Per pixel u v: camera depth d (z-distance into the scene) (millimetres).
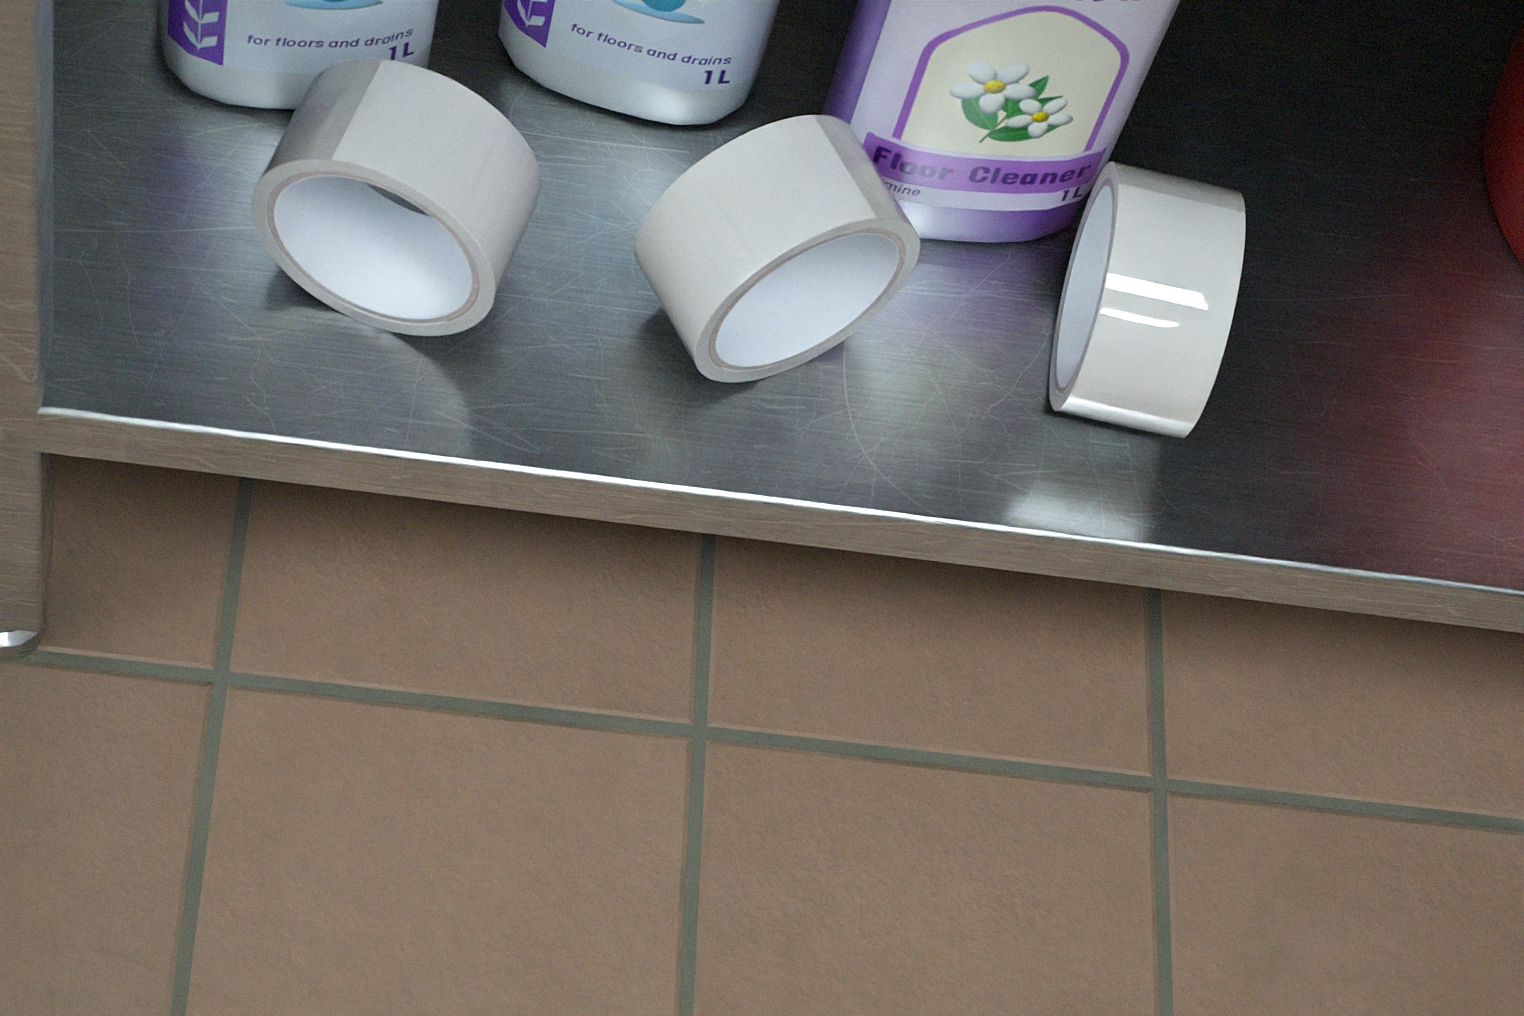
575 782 1398
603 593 1444
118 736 1371
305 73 1268
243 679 1393
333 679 1401
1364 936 1429
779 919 1384
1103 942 1405
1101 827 1432
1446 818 1464
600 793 1397
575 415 1249
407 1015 1334
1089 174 1291
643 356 1267
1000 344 1299
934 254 1314
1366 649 1500
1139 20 1205
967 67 1219
